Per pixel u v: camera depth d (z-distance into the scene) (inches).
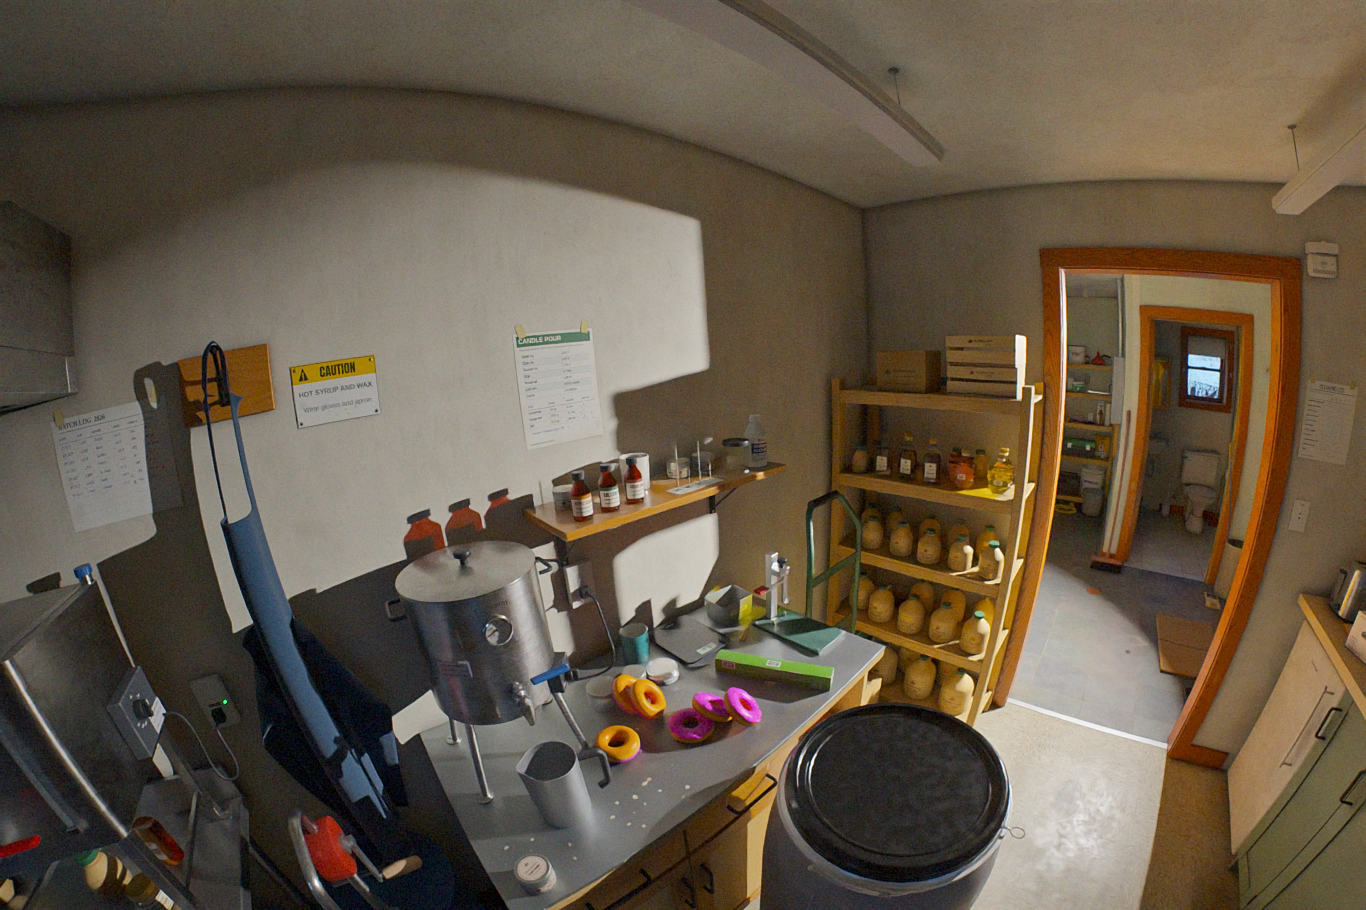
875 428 83.87
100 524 16.88
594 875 24.42
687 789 32.43
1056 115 33.44
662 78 34.96
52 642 9.65
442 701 30.07
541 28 25.11
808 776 29.11
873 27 26.03
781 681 44.91
